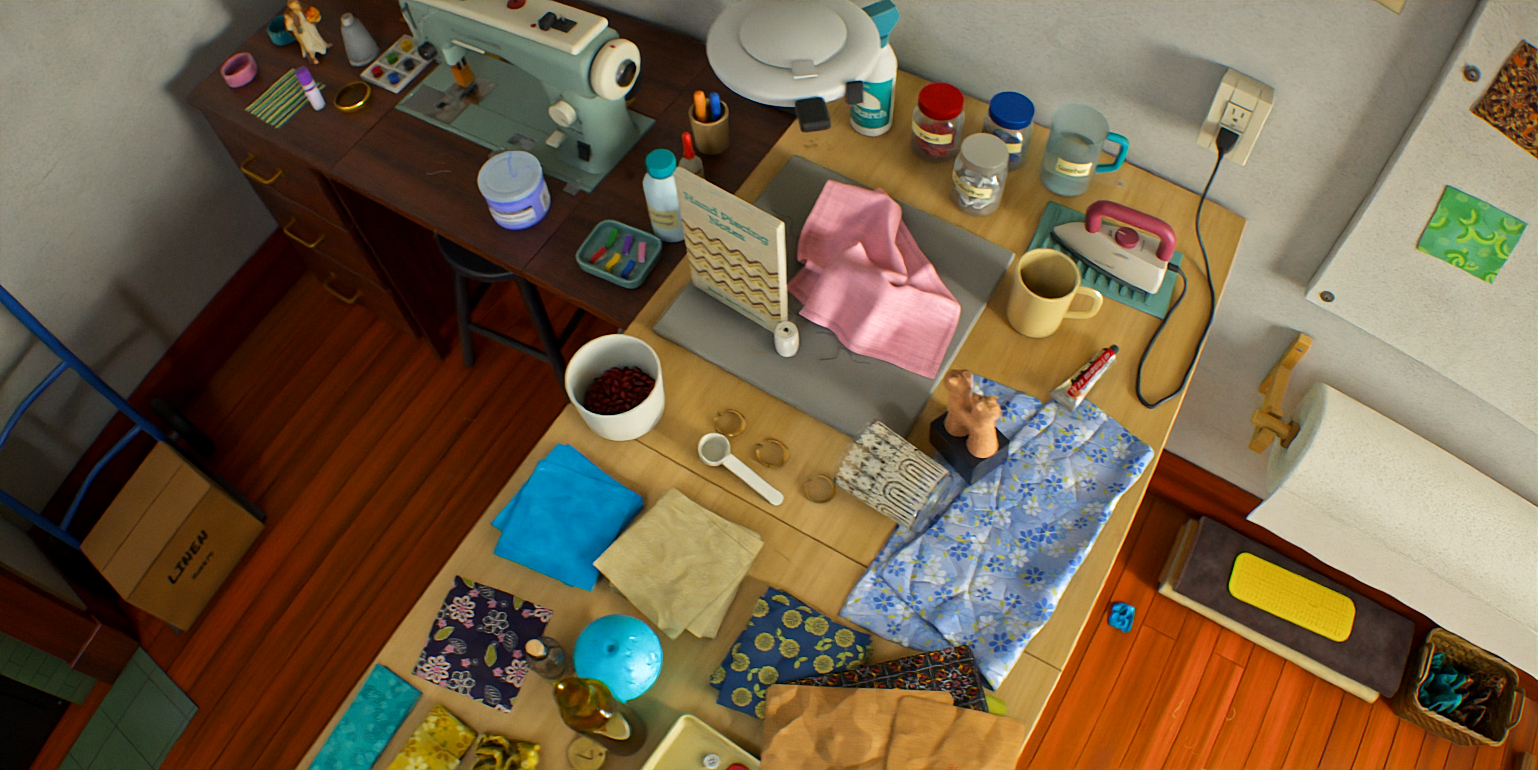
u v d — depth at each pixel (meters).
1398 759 1.572
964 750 0.886
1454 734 1.524
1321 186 1.101
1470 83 0.809
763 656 0.957
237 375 2.223
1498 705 1.520
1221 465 1.720
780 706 0.928
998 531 1.019
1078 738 1.687
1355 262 1.121
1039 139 1.300
